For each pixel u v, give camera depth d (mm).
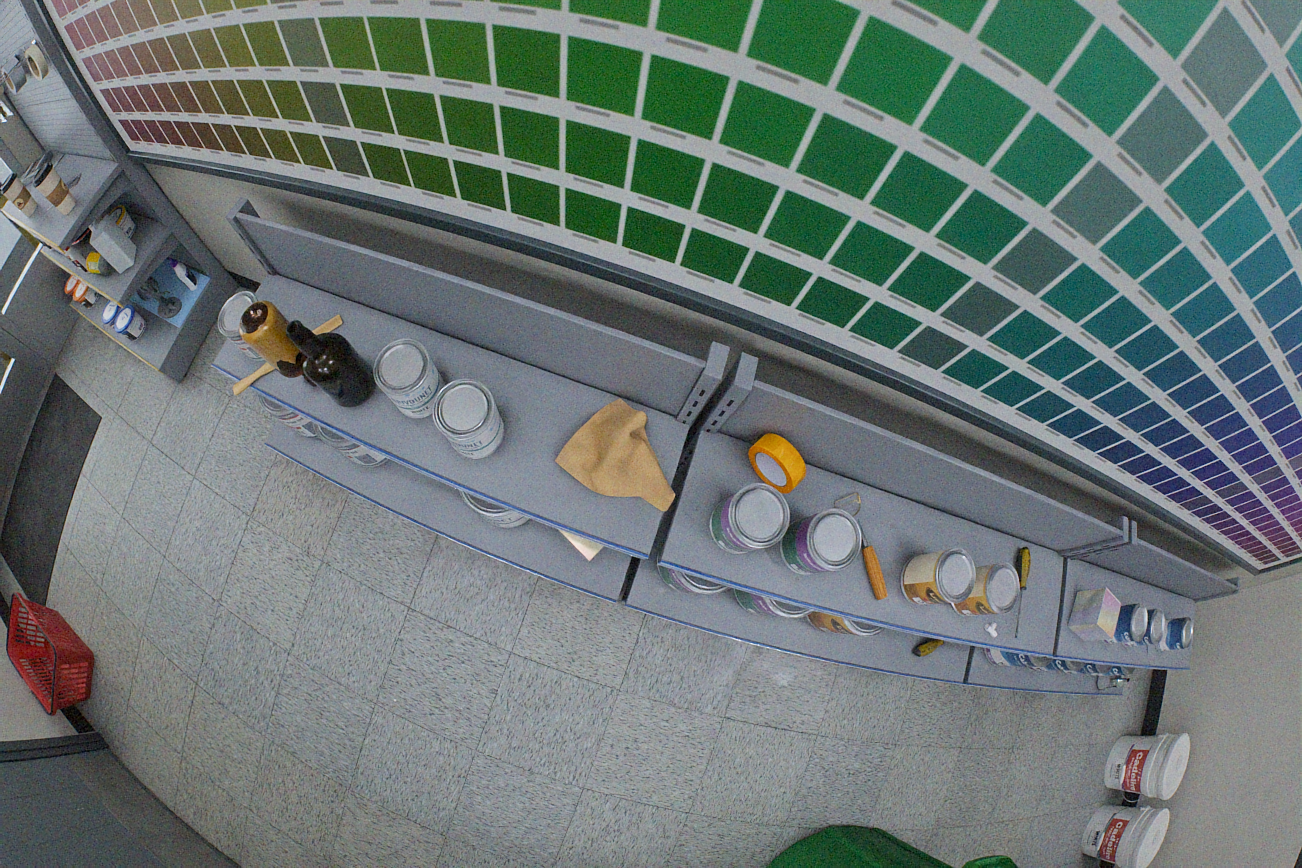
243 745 928
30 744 405
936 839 1001
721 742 1133
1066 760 1093
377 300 935
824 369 823
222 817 798
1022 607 868
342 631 1129
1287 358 240
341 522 1242
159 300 1197
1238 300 263
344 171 682
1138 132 232
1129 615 765
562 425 926
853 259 542
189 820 750
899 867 699
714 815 1044
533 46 416
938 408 716
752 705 1179
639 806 1043
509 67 447
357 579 1191
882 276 546
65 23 322
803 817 1048
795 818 1046
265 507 1219
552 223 672
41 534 961
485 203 673
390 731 1043
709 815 1043
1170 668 797
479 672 1145
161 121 628
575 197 610
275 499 1234
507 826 980
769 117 418
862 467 885
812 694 1200
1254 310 251
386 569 1214
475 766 1041
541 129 519
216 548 1143
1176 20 128
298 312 952
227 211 984
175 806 755
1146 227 297
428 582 1218
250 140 650
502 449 896
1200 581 762
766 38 344
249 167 729
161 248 1057
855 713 1182
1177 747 772
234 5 379
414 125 558
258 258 916
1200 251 266
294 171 712
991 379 620
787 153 448
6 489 961
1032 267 426
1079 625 817
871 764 1119
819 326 679
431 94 503
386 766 1000
